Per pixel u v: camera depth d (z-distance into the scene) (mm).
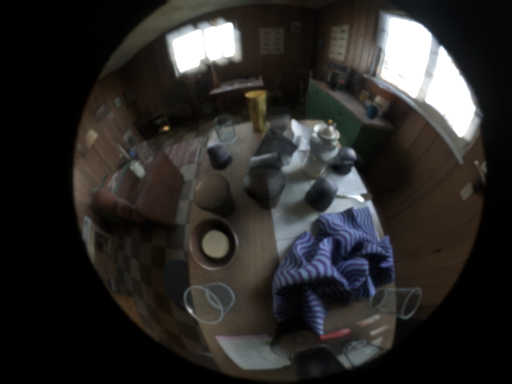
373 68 759
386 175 969
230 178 368
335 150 311
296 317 150
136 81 981
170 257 842
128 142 1439
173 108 1755
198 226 241
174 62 1244
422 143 508
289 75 2133
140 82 1080
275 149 394
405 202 727
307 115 1753
